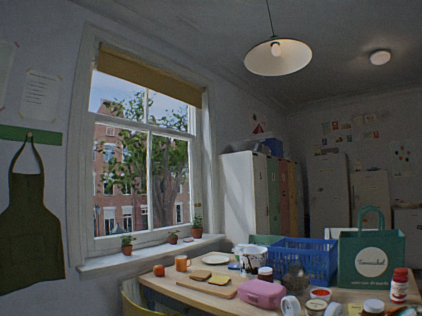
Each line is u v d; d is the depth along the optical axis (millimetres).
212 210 2228
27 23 1023
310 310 756
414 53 1952
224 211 2256
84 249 1331
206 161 2314
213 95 2421
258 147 2239
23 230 945
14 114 987
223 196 2278
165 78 2007
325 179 3146
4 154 937
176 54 2056
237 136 2751
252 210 2059
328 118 3754
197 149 2336
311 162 3303
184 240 1878
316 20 1701
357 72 2570
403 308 588
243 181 2145
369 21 1607
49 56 1147
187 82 2179
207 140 2326
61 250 1085
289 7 1574
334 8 1524
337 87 3067
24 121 1031
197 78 2249
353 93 3251
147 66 1807
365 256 918
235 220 2166
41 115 1109
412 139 2833
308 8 1564
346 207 2914
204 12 1654
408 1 1259
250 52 1210
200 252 2026
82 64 1311
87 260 1288
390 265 842
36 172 1067
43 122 1118
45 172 1108
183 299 1055
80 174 1265
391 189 3008
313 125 3928
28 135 988
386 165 3087
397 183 2954
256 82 2988
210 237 2061
